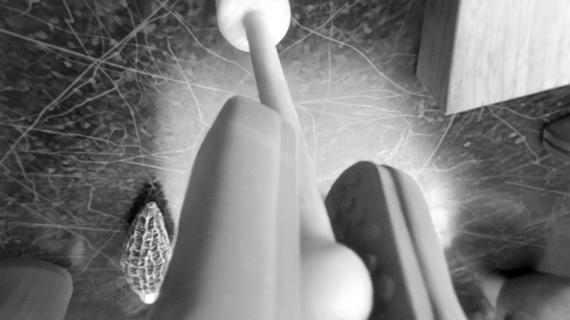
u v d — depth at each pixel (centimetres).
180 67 13.9
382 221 5.5
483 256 31.3
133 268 20.1
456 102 13.8
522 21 12.2
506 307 33.4
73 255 21.6
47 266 21.4
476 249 30.1
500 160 21.7
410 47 14.9
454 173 21.9
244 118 5.0
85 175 17.2
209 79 14.4
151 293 21.5
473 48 12.5
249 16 9.9
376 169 6.1
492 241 29.5
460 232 27.6
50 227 19.5
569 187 25.0
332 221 6.6
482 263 32.4
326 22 13.5
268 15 10.2
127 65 13.5
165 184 18.5
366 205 6.0
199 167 5.1
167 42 13.1
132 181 18.0
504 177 23.0
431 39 13.7
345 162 19.6
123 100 14.6
